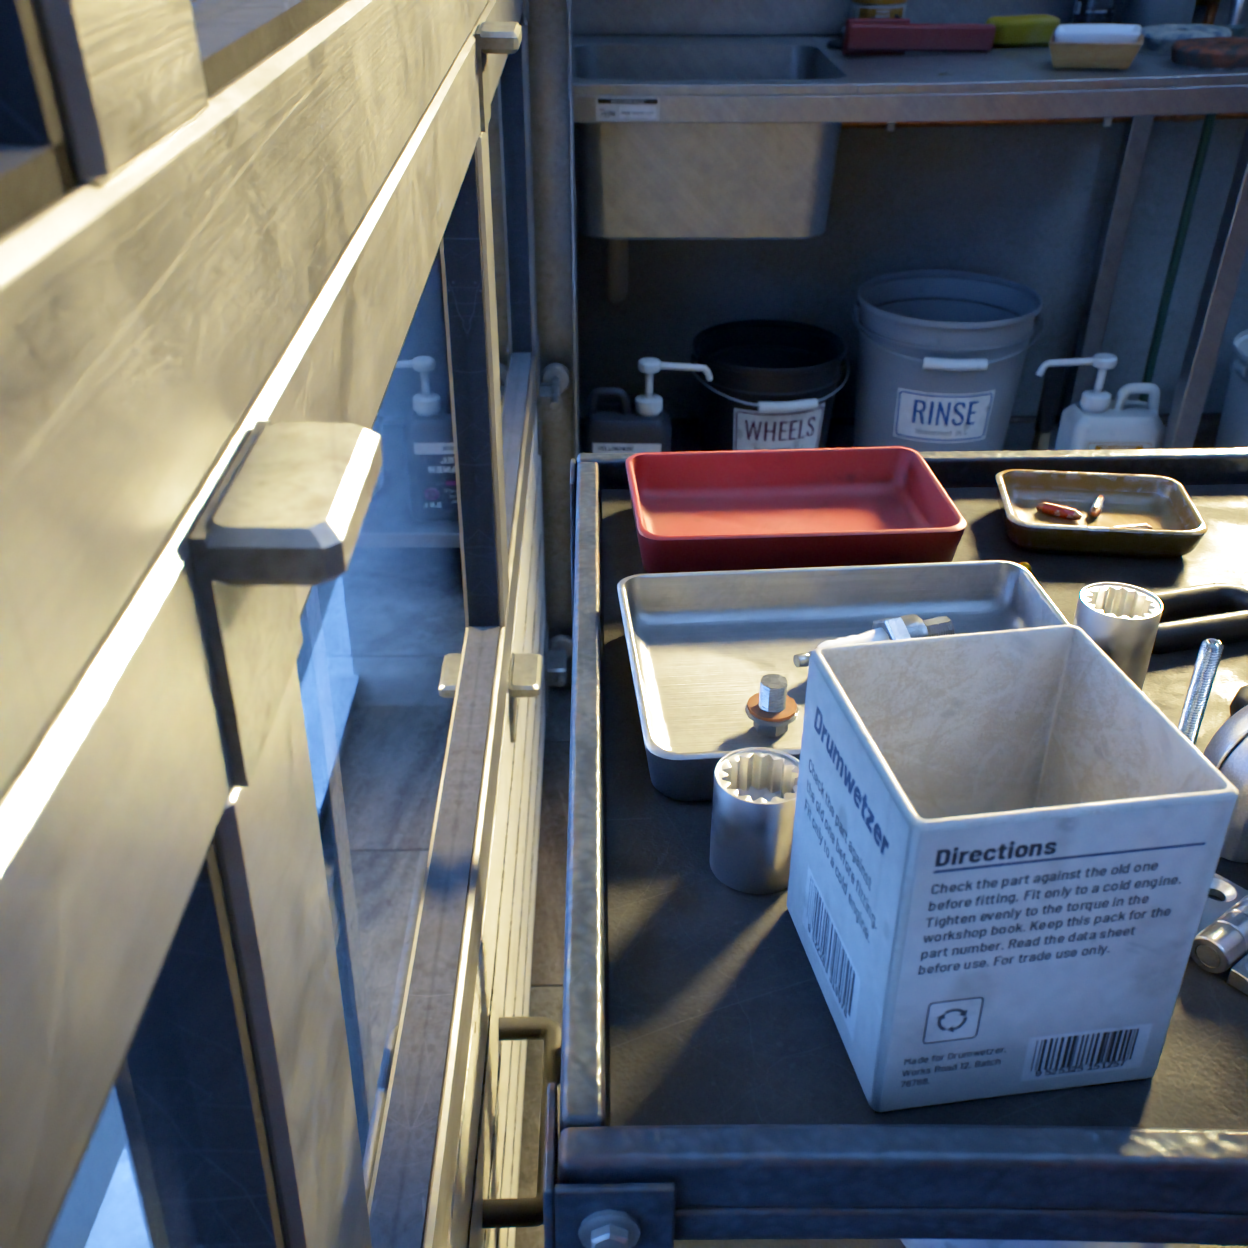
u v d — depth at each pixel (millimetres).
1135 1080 406
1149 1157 362
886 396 2250
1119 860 354
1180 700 584
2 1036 176
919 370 2190
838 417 2672
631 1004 427
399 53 535
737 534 656
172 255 244
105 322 211
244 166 296
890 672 418
